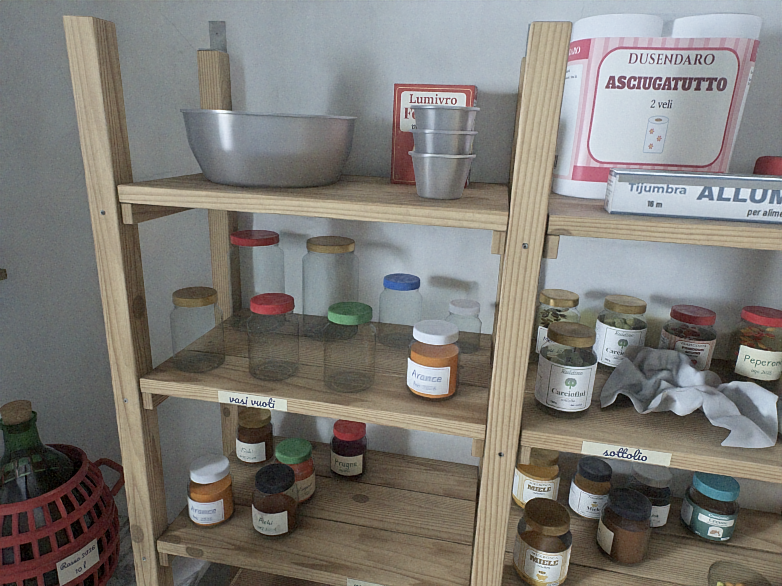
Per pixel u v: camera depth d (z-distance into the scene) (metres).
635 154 0.715
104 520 1.031
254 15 0.908
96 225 0.703
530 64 0.549
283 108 0.943
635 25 0.674
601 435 0.671
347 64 0.901
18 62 1.016
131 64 0.974
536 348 0.862
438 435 1.072
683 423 0.707
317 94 0.925
